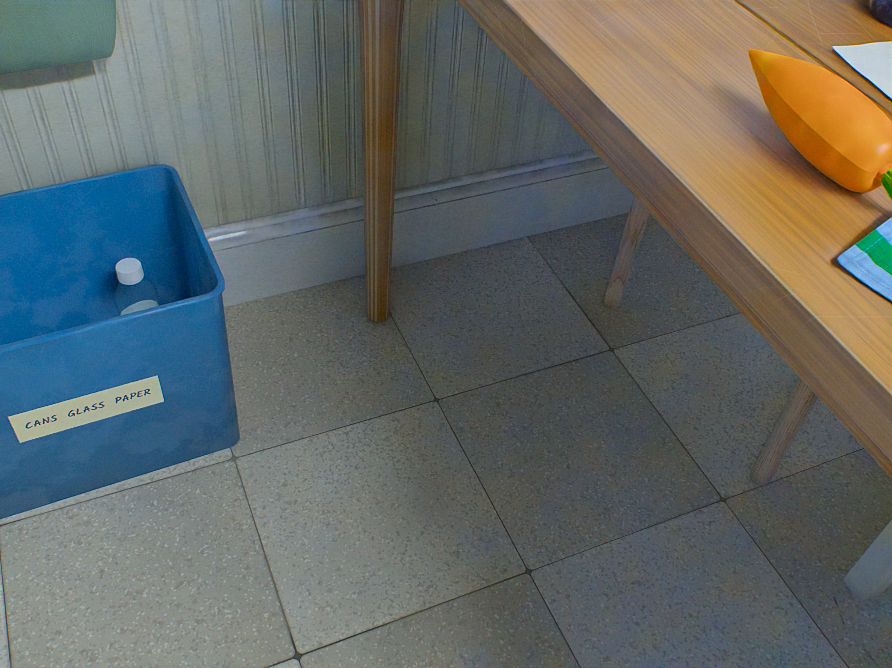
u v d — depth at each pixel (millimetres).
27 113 1110
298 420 1287
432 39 1270
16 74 1072
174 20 1104
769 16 608
